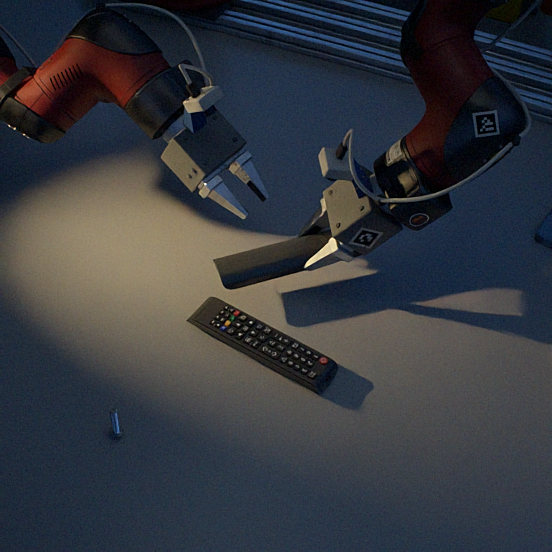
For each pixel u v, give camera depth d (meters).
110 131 1.439
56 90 1.178
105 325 1.182
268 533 0.998
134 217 1.314
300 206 1.342
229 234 1.299
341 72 1.567
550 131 1.487
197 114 1.167
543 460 1.072
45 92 1.188
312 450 1.071
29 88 1.184
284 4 1.650
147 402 1.106
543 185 1.397
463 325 1.206
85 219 1.307
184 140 1.176
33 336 1.164
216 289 1.230
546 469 1.064
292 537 0.996
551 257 1.295
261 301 1.219
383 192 1.122
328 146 1.435
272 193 1.358
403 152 1.090
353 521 1.012
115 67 1.174
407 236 1.310
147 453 1.059
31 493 1.016
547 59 1.575
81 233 1.289
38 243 1.273
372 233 1.145
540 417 1.113
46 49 1.583
